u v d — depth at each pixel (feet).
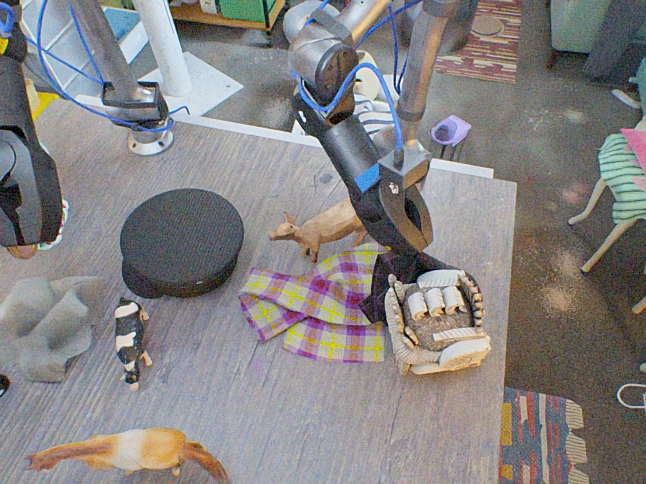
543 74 7.806
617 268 5.713
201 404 2.483
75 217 3.206
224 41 8.549
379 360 2.585
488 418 2.410
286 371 2.571
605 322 5.325
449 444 2.345
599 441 4.631
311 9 8.684
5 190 1.775
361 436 2.375
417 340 2.173
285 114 7.412
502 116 7.265
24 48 1.892
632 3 6.542
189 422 2.433
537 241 5.958
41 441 2.401
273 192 3.291
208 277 2.634
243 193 3.292
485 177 3.322
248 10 8.014
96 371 2.597
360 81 7.048
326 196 3.259
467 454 2.317
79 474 2.310
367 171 1.963
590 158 6.730
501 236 3.037
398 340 2.246
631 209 4.570
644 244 5.896
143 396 2.514
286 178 3.361
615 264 5.744
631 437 4.646
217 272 2.655
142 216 2.790
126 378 2.440
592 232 6.015
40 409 2.490
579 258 5.804
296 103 2.109
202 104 7.523
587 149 6.830
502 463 4.526
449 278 2.339
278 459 2.324
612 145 4.947
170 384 2.546
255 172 3.401
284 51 8.340
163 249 2.662
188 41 8.573
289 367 2.583
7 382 2.546
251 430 2.403
